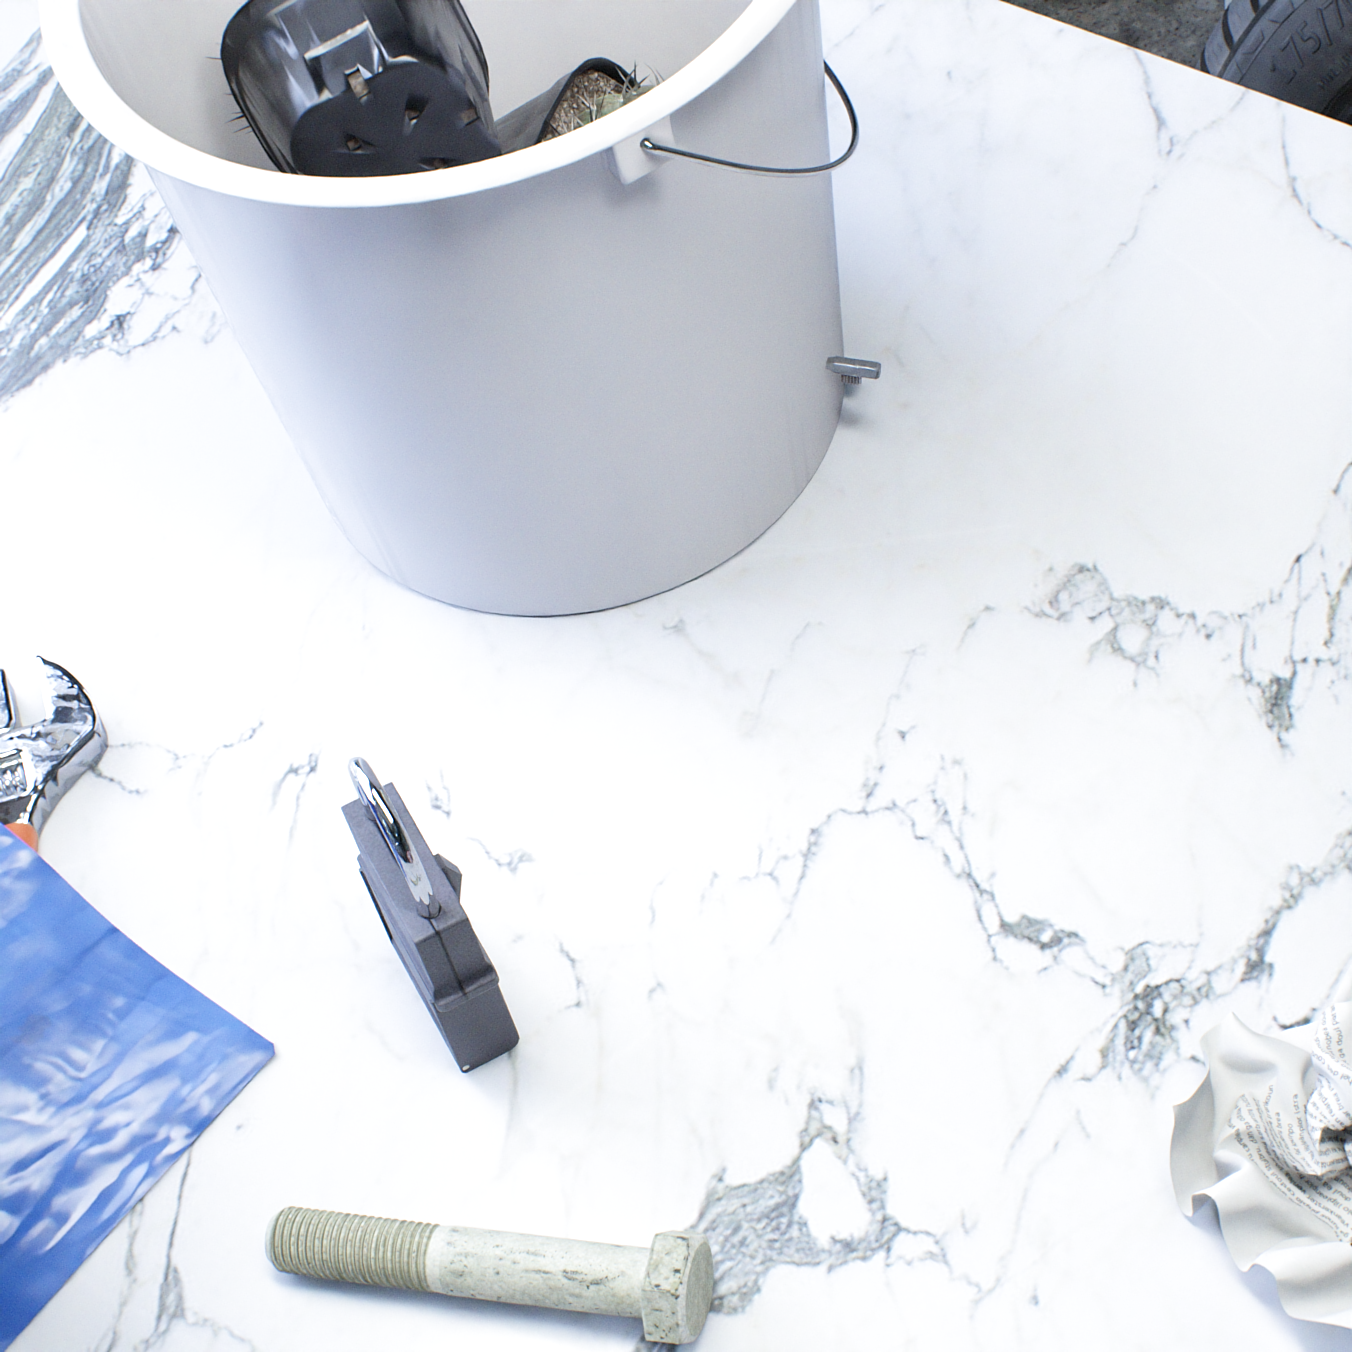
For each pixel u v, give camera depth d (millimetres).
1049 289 1315
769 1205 1098
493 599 1252
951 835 1172
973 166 1361
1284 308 1289
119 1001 1176
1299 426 1254
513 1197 1115
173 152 1057
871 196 1361
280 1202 1128
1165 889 1144
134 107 1164
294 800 1228
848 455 1281
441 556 1235
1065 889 1151
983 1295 1065
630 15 1297
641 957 1163
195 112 1226
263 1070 1161
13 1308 1117
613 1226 1103
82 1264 1126
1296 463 1244
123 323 1389
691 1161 1112
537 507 1195
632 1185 1110
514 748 1225
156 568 1306
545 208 1061
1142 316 1299
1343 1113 1051
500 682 1244
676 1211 1102
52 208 1439
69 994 1175
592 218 1073
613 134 1031
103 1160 1144
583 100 1270
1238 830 1153
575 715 1230
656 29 1297
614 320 1118
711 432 1193
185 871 1217
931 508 1259
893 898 1160
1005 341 1303
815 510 1268
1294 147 1339
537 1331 1084
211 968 1190
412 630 1266
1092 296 1309
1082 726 1190
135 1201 1136
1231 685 1189
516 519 1202
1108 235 1327
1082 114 1369
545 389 1137
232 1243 1122
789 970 1150
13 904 1190
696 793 1200
